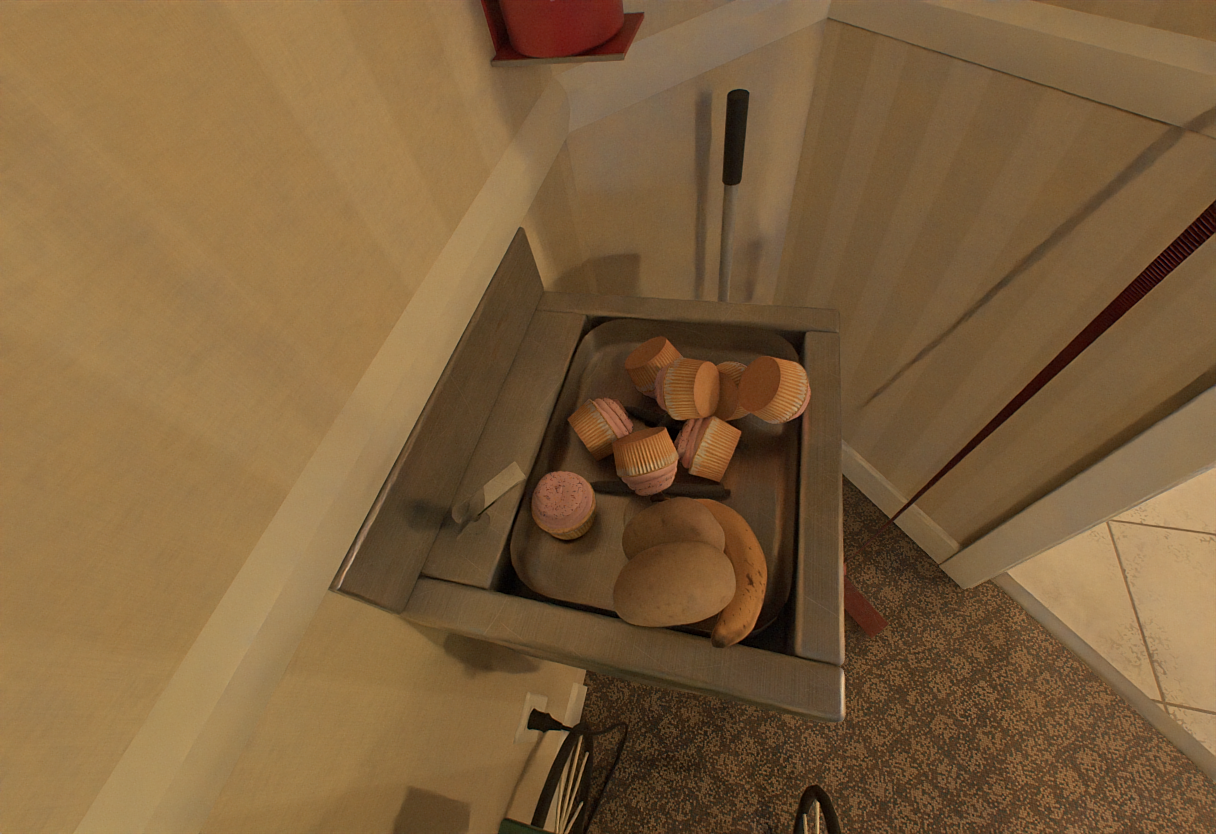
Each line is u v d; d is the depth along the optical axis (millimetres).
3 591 177
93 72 184
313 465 300
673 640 360
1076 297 624
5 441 173
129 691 221
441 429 416
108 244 194
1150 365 594
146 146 202
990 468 884
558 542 461
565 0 380
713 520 391
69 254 183
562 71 567
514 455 468
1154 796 885
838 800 938
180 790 232
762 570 378
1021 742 950
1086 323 630
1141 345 592
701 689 346
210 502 246
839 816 925
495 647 607
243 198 243
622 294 882
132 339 206
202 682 243
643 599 328
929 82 641
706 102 701
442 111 382
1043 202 602
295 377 284
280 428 279
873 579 1148
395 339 355
